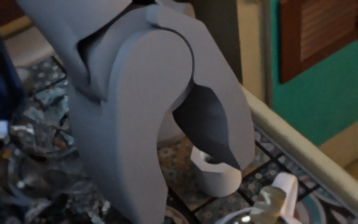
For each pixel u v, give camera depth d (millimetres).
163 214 370
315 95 1295
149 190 357
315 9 1114
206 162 574
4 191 555
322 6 1120
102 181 384
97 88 340
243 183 576
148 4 372
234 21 1064
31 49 759
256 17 1073
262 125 617
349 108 1412
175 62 340
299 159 585
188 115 415
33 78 721
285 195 450
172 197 576
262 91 1210
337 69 1286
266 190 455
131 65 328
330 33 1191
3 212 590
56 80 713
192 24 340
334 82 1309
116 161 340
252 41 1104
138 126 338
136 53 327
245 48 1104
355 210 546
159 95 340
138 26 339
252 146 391
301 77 1226
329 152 1522
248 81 1165
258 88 1196
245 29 1074
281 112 1256
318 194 556
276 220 430
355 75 1343
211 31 1162
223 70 357
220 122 377
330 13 1151
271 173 580
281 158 590
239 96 368
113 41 333
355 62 1312
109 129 341
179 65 342
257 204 444
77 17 321
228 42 1124
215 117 381
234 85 364
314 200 553
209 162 589
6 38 809
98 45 332
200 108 394
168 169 600
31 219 575
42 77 720
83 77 346
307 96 1279
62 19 322
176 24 335
